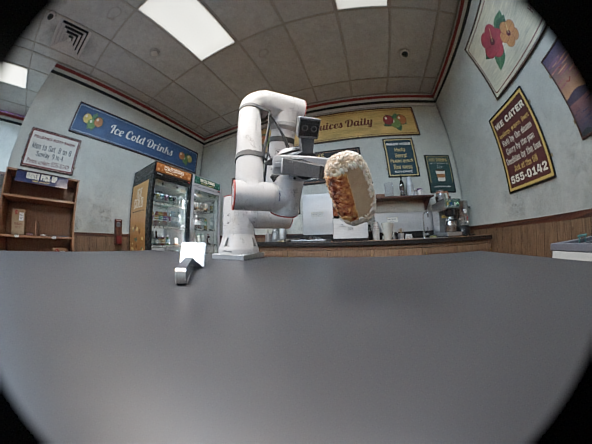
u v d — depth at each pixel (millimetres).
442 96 1741
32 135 592
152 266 376
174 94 2199
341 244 1861
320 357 84
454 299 128
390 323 114
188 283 247
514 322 54
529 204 685
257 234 3030
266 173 672
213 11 965
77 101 1070
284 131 602
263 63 1887
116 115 1747
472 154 1475
